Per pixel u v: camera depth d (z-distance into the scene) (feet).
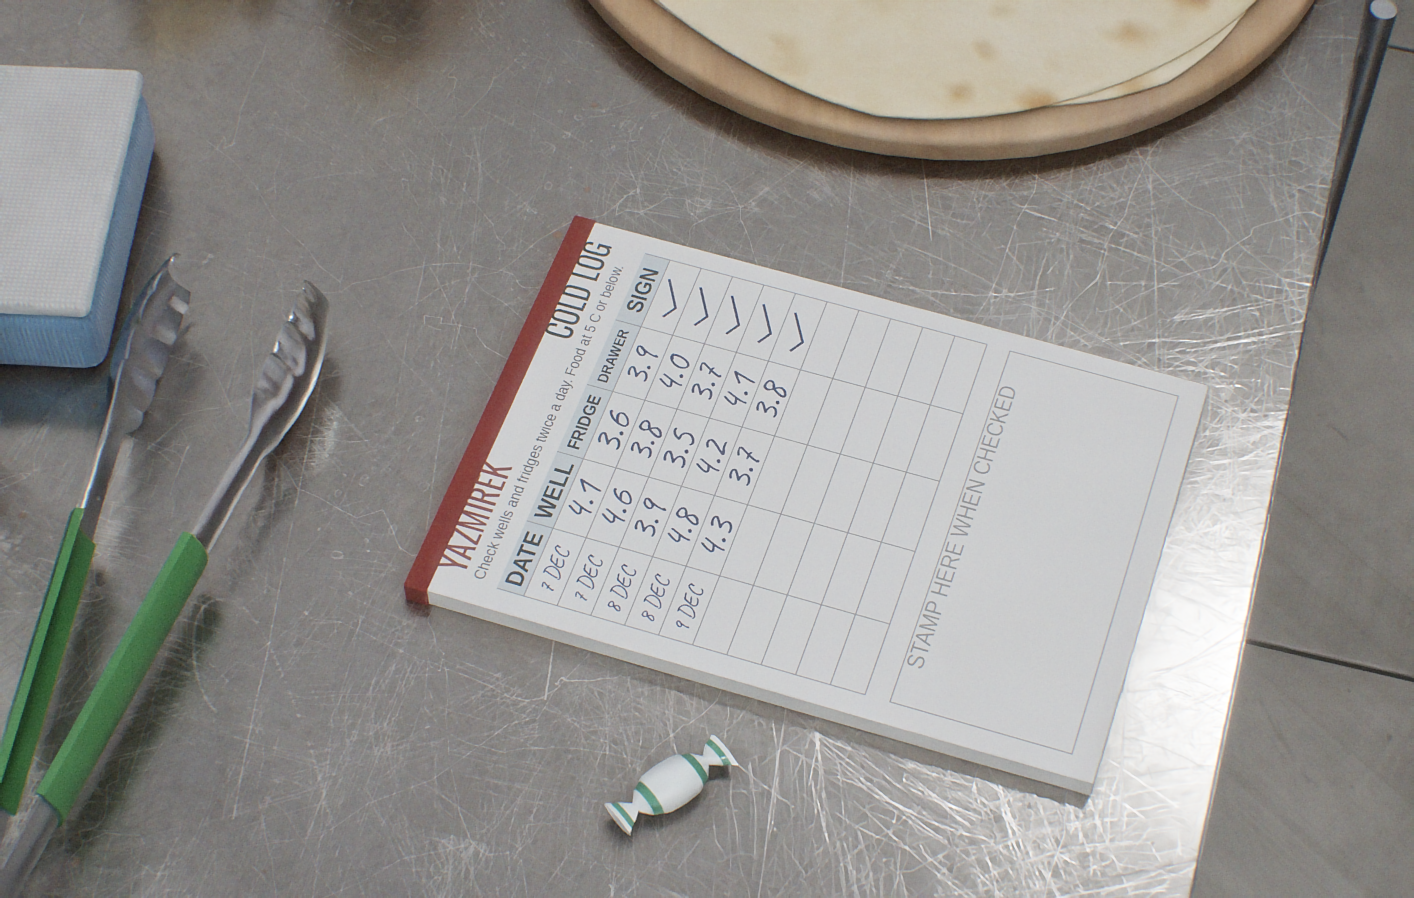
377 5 3.231
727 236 3.046
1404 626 6.201
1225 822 5.931
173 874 2.619
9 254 2.875
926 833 2.651
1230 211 3.072
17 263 2.868
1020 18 3.147
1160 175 3.099
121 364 2.807
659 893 2.614
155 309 2.937
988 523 2.813
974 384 2.908
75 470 2.871
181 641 2.760
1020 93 3.085
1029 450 2.863
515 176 3.090
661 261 2.993
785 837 2.648
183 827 2.647
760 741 2.704
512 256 3.028
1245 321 2.989
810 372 2.914
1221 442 2.902
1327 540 6.325
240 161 3.100
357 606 2.784
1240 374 2.950
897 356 2.927
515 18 3.221
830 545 2.797
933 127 3.075
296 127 3.127
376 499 2.854
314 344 2.862
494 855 2.634
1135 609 2.759
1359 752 6.026
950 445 2.865
